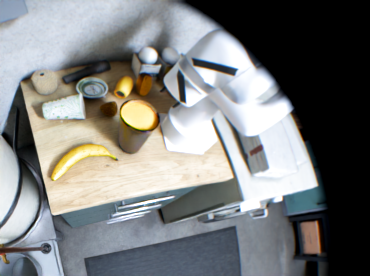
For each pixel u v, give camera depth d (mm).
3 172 572
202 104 286
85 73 491
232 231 1166
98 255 1369
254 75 116
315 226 712
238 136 439
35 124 548
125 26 335
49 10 282
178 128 403
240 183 449
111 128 508
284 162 320
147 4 241
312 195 652
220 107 247
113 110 472
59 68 524
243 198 452
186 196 866
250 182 439
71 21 325
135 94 490
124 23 324
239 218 1152
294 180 382
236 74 133
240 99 158
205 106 285
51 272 1391
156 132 484
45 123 542
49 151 541
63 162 502
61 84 532
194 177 467
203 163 459
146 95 483
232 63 125
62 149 534
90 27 348
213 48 128
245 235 1142
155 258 1293
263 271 1097
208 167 456
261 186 428
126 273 1331
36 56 454
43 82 475
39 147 546
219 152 444
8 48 399
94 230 1373
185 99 240
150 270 1299
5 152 582
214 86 183
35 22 318
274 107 156
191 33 308
